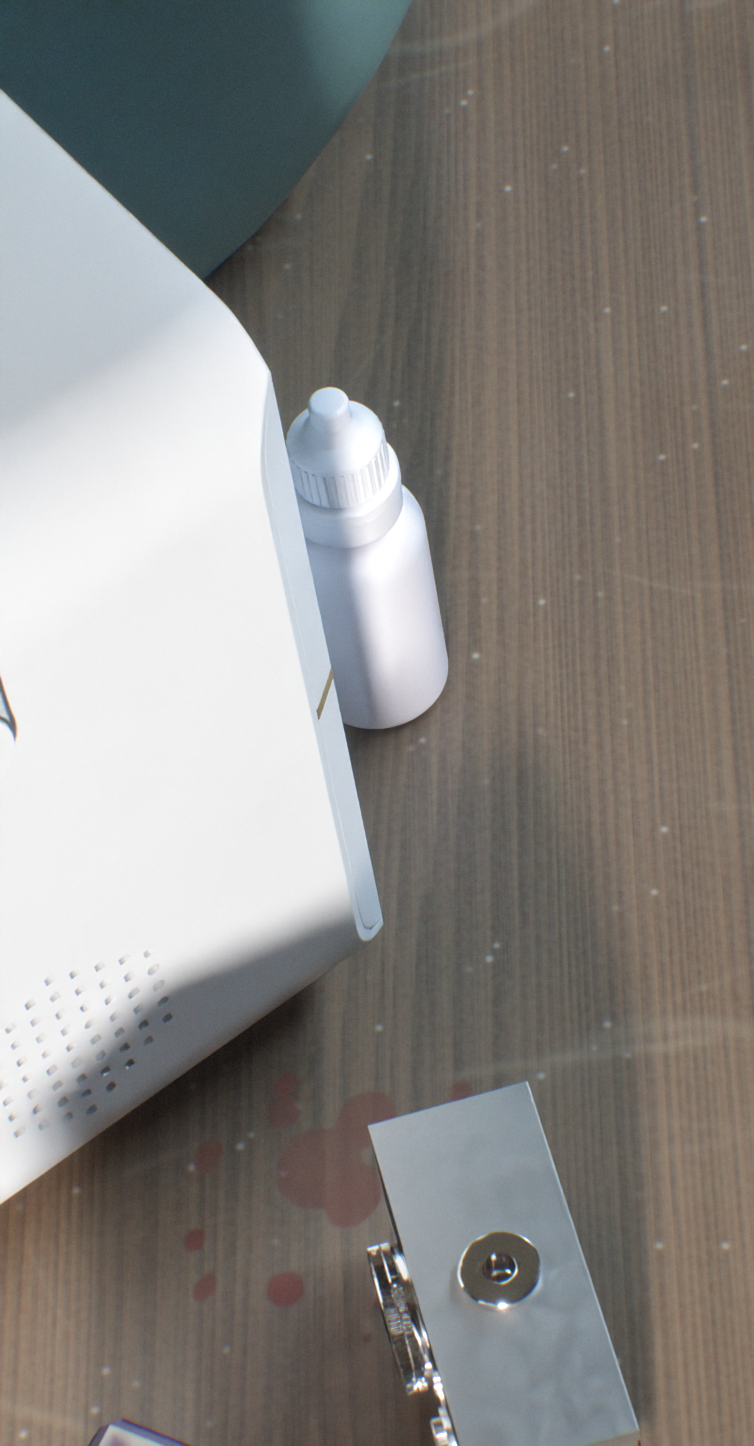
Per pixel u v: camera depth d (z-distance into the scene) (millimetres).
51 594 591
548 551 775
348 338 810
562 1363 640
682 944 723
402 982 725
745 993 716
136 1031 675
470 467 789
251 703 637
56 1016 659
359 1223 698
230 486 601
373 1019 721
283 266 823
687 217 818
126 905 650
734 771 742
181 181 737
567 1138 703
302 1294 692
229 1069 718
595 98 839
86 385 595
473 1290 647
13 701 599
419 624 736
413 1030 719
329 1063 717
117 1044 674
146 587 602
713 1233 690
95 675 608
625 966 722
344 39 746
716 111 834
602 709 753
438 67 849
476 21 855
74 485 590
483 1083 711
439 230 824
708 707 751
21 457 589
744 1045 710
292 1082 715
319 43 737
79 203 615
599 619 765
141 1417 682
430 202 828
